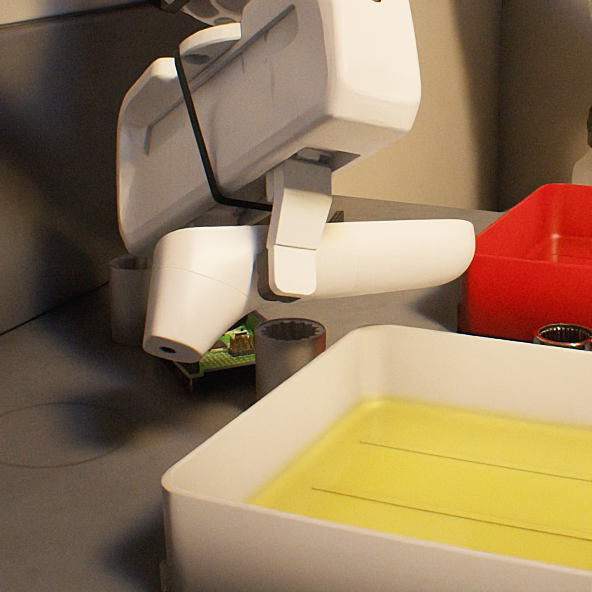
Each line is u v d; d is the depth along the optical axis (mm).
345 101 434
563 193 819
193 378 593
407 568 368
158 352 480
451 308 722
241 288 481
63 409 565
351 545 373
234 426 444
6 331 657
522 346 531
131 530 459
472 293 664
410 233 518
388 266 513
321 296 508
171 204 532
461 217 919
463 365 542
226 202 501
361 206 944
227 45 507
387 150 1203
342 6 445
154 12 766
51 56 673
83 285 721
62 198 695
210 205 512
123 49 739
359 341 545
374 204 951
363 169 1153
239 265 481
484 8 1438
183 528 393
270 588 387
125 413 564
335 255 501
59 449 523
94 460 515
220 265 478
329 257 500
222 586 393
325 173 482
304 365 550
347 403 539
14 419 551
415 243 517
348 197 970
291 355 547
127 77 745
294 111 454
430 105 1302
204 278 473
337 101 434
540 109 1509
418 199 1294
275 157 467
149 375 609
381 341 551
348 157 477
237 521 385
